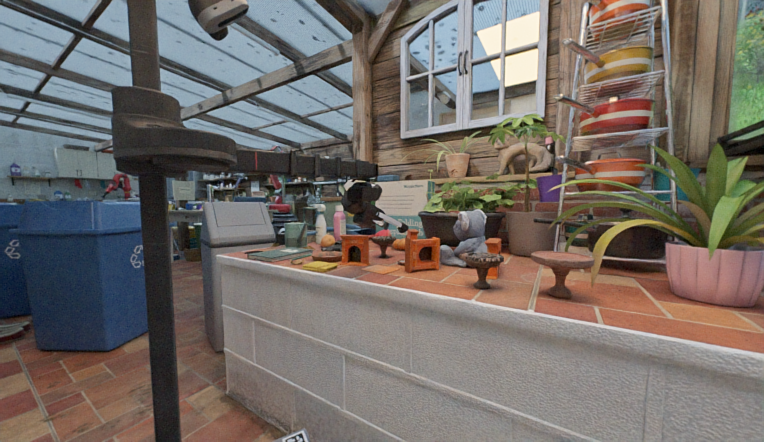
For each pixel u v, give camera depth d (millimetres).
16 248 2003
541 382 543
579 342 507
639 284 724
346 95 3809
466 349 620
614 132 883
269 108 4114
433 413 675
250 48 2803
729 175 617
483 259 651
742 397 403
